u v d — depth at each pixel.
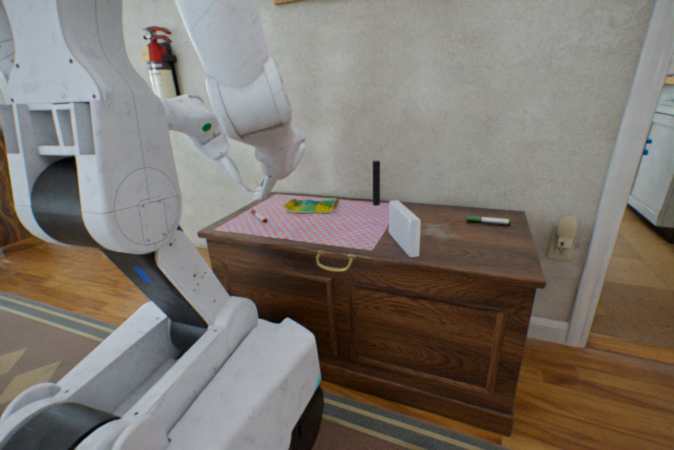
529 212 1.164
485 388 0.936
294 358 0.766
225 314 0.787
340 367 1.120
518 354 0.861
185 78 1.504
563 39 0.967
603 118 0.997
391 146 1.264
